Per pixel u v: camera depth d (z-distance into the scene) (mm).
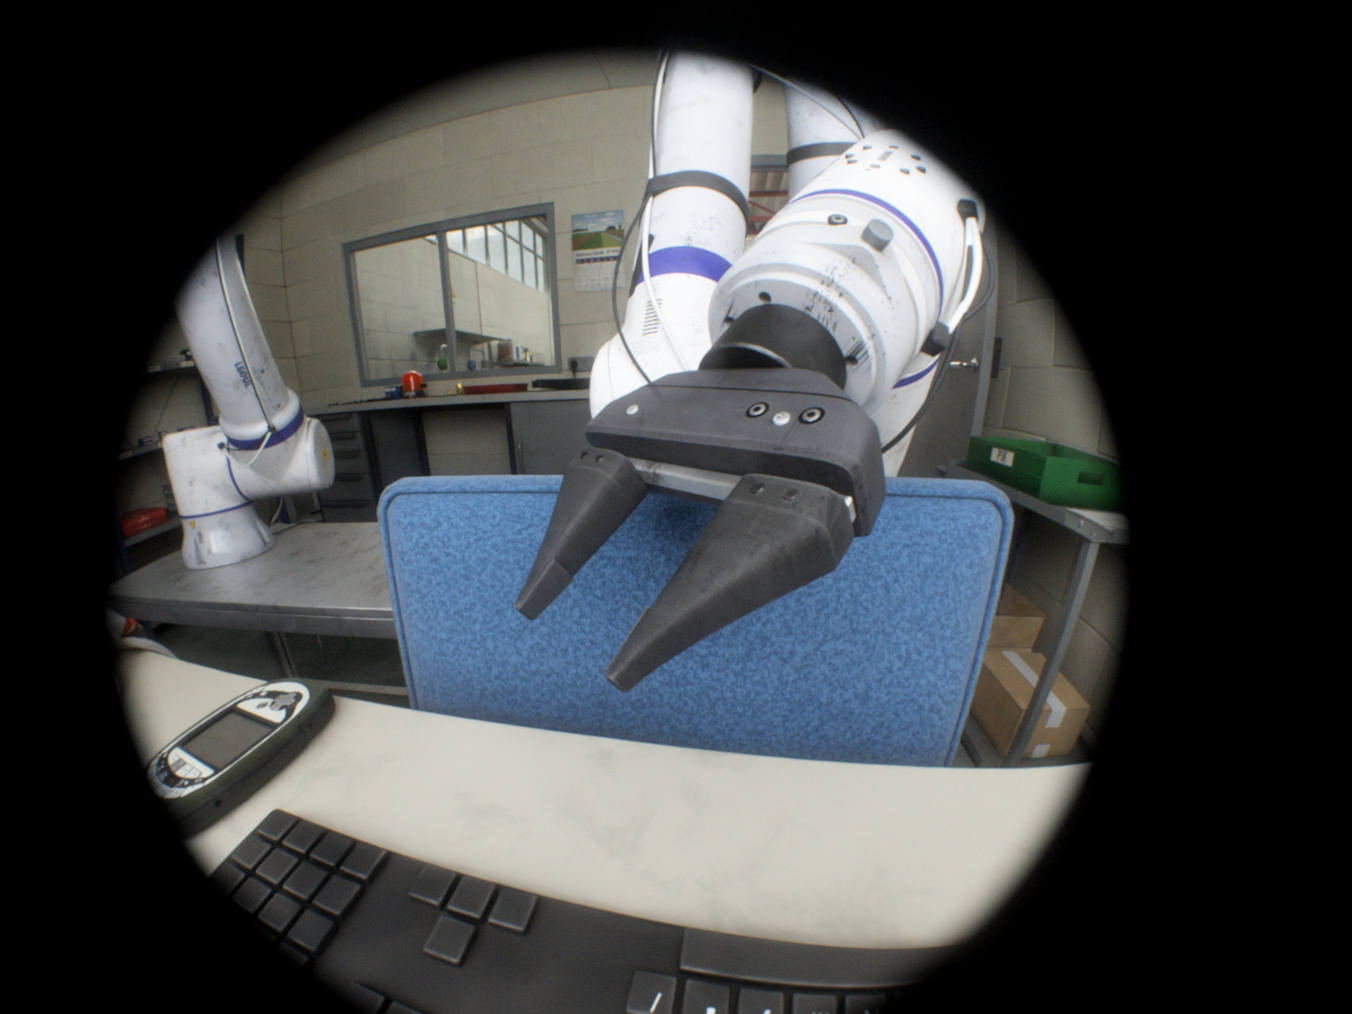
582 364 2573
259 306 2609
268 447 794
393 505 304
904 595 265
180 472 785
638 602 290
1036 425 1416
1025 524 1426
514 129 2193
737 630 286
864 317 162
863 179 174
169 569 851
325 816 227
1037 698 887
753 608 139
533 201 2333
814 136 440
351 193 2472
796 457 135
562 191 2287
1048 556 1359
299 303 2810
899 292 162
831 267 156
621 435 195
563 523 190
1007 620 1269
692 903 186
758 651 289
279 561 874
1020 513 1526
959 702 286
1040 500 909
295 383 2998
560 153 2210
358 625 680
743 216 364
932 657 274
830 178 185
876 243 148
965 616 267
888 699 285
